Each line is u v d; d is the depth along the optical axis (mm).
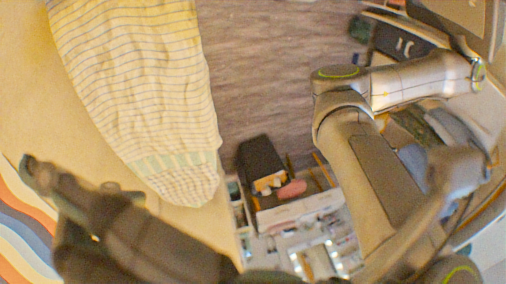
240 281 61
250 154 1743
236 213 2050
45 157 279
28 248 139
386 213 100
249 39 1228
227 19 1097
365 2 1085
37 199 217
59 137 342
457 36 217
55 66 328
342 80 246
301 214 1696
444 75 247
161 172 656
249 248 1638
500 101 477
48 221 231
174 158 628
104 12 283
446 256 56
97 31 304
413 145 1356
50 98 314
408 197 102
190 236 72
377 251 91
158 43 374
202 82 473
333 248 1745
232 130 1758
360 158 146
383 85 266
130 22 321
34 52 232
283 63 1420
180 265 56
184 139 583
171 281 51
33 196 208
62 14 235
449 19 212
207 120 552
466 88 242
